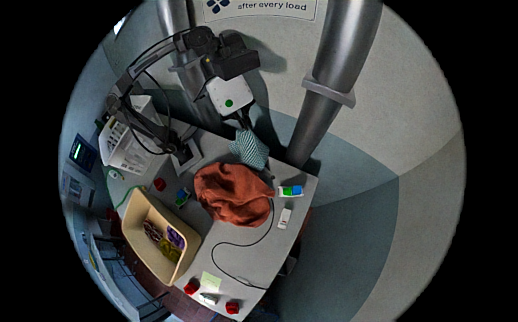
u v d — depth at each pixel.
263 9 0.131
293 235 0.403
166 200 0.441
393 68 0.111
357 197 0.667
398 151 0.279
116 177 0.463
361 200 0.609
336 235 0.690
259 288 0.307
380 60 0.122
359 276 0.290
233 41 0.174
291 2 0.094
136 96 0.394
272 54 0.262
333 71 0.162
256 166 0.465
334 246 0.636
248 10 0.139
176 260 0.320
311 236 1.066
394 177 0.378
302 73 0.282
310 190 0.470
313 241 0.966
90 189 0.540
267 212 0.421
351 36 0.083
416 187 0.221
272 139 0.645
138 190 0.337
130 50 0.228
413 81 0.085
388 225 0.312
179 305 0.746
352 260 0.407
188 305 0.788
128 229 0.282
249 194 0.426
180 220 0.395
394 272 0.137
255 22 0.176
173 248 0.335
